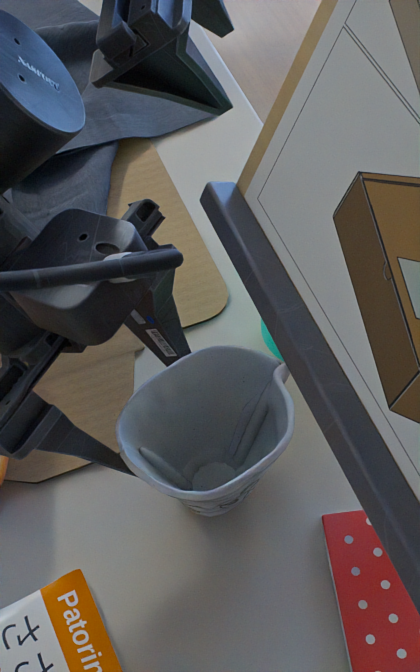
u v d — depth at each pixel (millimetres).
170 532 480
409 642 439
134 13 400
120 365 538
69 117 349
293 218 308
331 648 444
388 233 265
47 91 344
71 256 336
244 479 404
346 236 283
